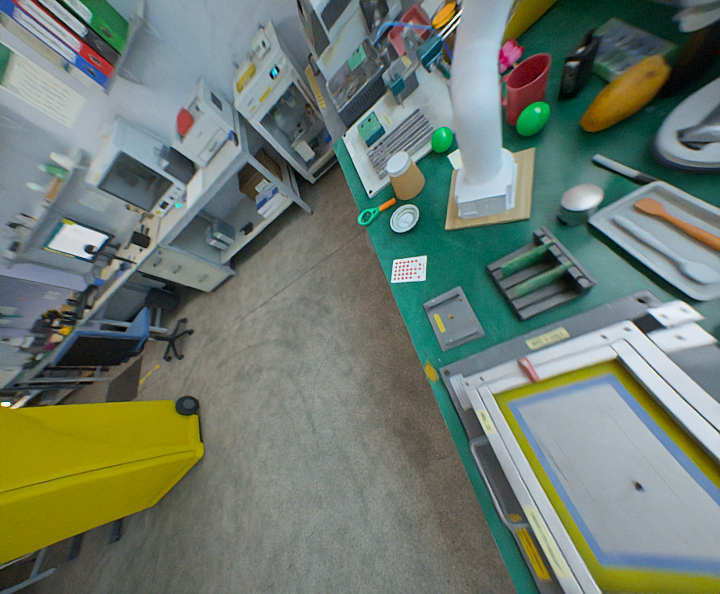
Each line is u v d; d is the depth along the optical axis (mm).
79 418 1863
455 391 569
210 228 2587
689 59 482
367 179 929
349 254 1942
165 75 1905
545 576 430
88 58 1595
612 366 420
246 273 2702
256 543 1675
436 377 615
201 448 2224
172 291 3680
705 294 430
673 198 478
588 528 392
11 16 1467
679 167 483
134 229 2749
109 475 1749
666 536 360
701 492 356
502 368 483
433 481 1218
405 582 1179
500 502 479
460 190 624
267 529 1658
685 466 365
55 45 1546
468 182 613
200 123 1809
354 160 1001
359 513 1367
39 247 2739
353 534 1355
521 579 455
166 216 2269
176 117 1877
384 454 1378
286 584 1488
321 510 1490
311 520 1507
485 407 483
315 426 1674
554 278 509
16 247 2532
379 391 1494
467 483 1144
